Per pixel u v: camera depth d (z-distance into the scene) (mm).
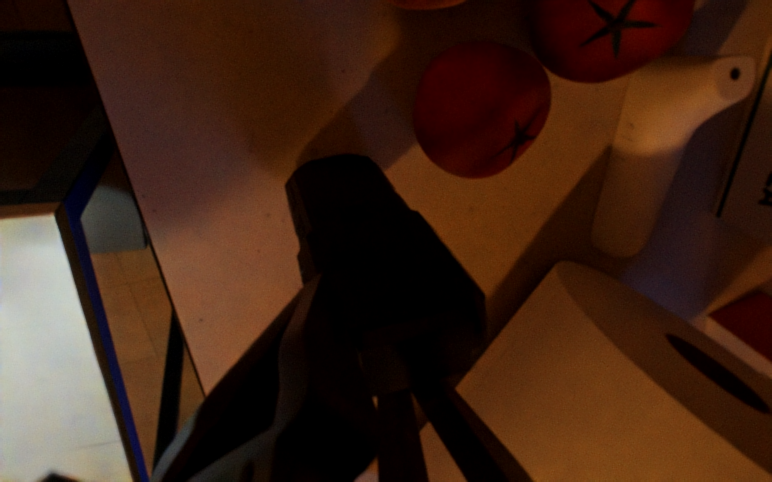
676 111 240
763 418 219
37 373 311
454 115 189
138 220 871
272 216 252
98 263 1251
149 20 192
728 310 394
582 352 221
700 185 317
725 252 360
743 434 190
